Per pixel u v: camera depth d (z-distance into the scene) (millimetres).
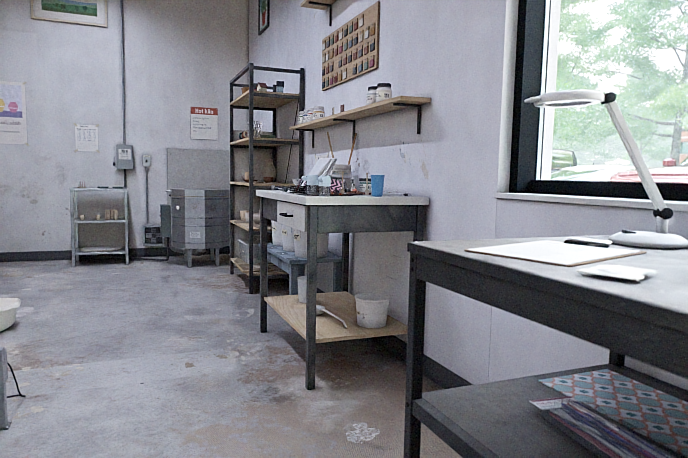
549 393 1267
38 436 1889
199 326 3285
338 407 2175
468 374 2218
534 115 1995
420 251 1151
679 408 1189
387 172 2881
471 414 1146
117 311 3599
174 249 5895
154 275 4881
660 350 639
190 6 5865
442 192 2375
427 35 2468
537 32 1962
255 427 1989
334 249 3661
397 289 2799
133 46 5689
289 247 3670
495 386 1303
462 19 2207
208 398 2237
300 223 2348
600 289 715
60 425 1974
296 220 2405
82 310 3607
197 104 5997
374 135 3025
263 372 2543
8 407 2115
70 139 5551
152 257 5911
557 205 1735
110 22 5583
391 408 2175
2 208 5382
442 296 2392
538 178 2029
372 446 1866
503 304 909
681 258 1023
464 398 1229
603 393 1265
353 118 3190
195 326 3283
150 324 3307
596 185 1735
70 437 1887
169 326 3272
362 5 3144
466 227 2210
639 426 1098
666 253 1091
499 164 2011
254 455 1790
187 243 5251
